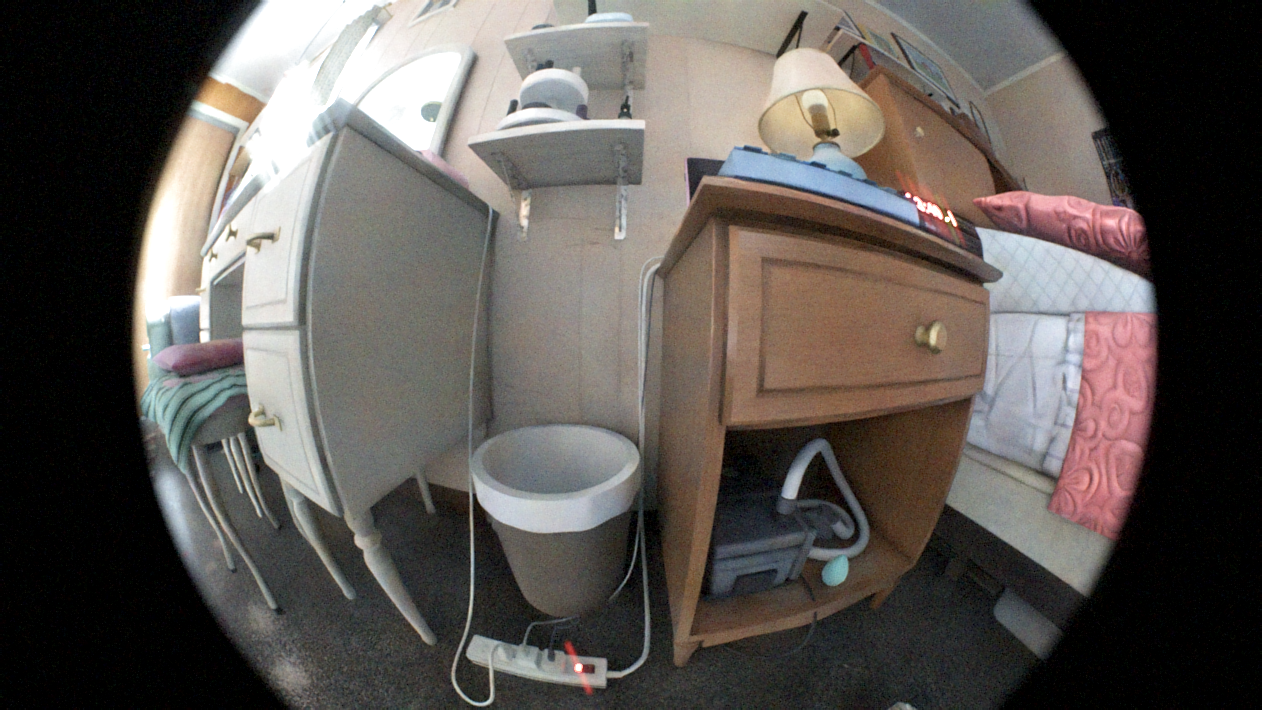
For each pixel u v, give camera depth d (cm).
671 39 51.7
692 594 22.8
